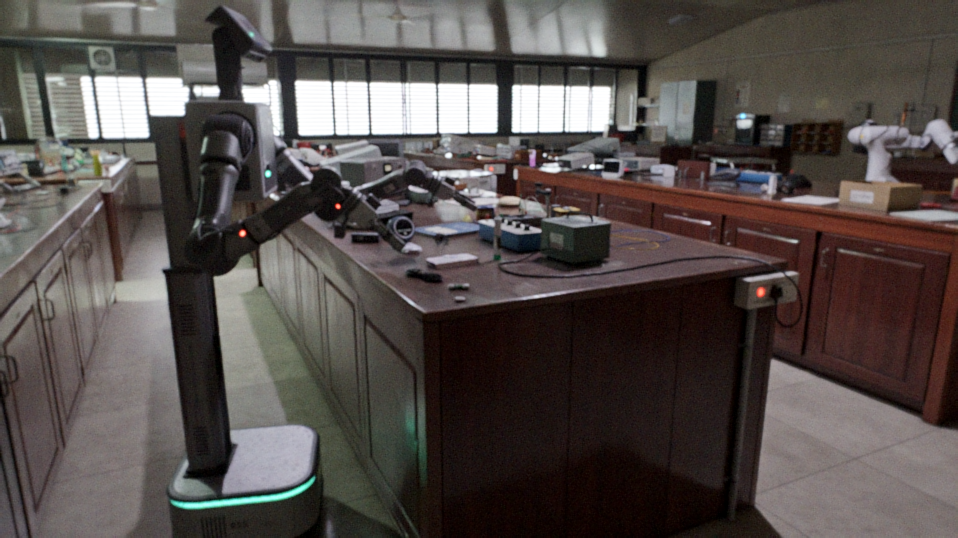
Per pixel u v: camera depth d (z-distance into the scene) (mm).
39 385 2139
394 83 11707
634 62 12583
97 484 2339
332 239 2357
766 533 2048
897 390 2883
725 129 11110
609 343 1746
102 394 3106
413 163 2005
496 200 3436
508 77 11476
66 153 5612
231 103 1643
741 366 2007
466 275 1808
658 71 12495
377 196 2036
